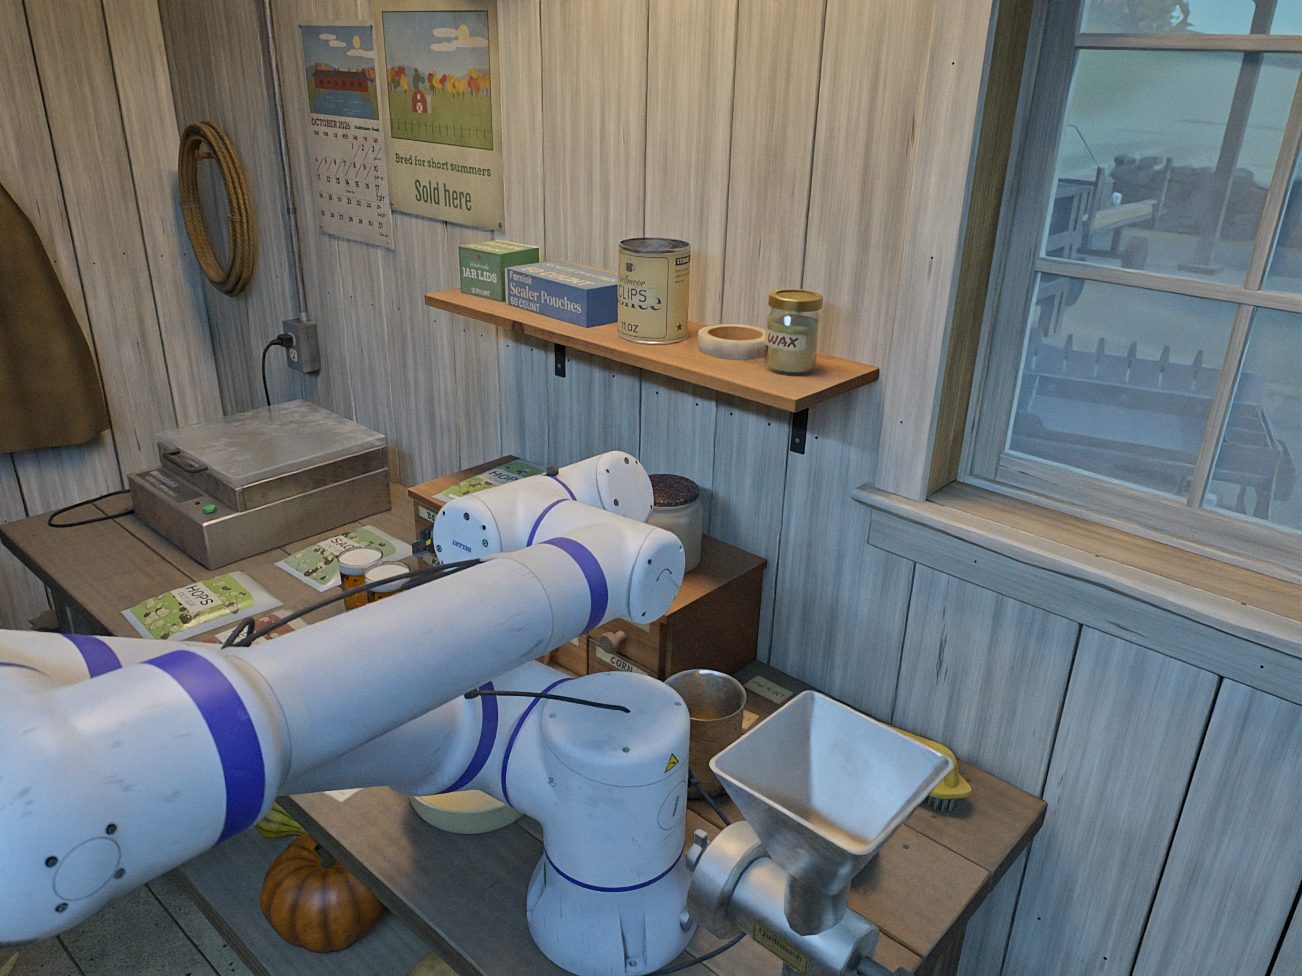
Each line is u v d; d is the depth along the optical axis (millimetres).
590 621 925
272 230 2346
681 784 1036
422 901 1155
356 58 1930
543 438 1878
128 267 2524
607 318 1509
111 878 545
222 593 1734
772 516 1547
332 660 692
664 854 1047
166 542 1964
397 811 1290
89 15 2302
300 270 2289
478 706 1016
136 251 2527
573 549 929
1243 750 1159
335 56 1974
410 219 1965
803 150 1327
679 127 1455
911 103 1208
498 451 1987
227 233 2503
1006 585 1288
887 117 1234
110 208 2454
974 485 1403
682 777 1034
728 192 1434
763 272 1427
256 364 2601
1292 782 1132
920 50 1182
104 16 2329
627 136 1527
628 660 1483
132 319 2568
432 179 1877
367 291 2144
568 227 1671
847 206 1306
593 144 1579
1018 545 1236
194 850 598
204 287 2680
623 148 1539
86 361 2455
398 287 2060
